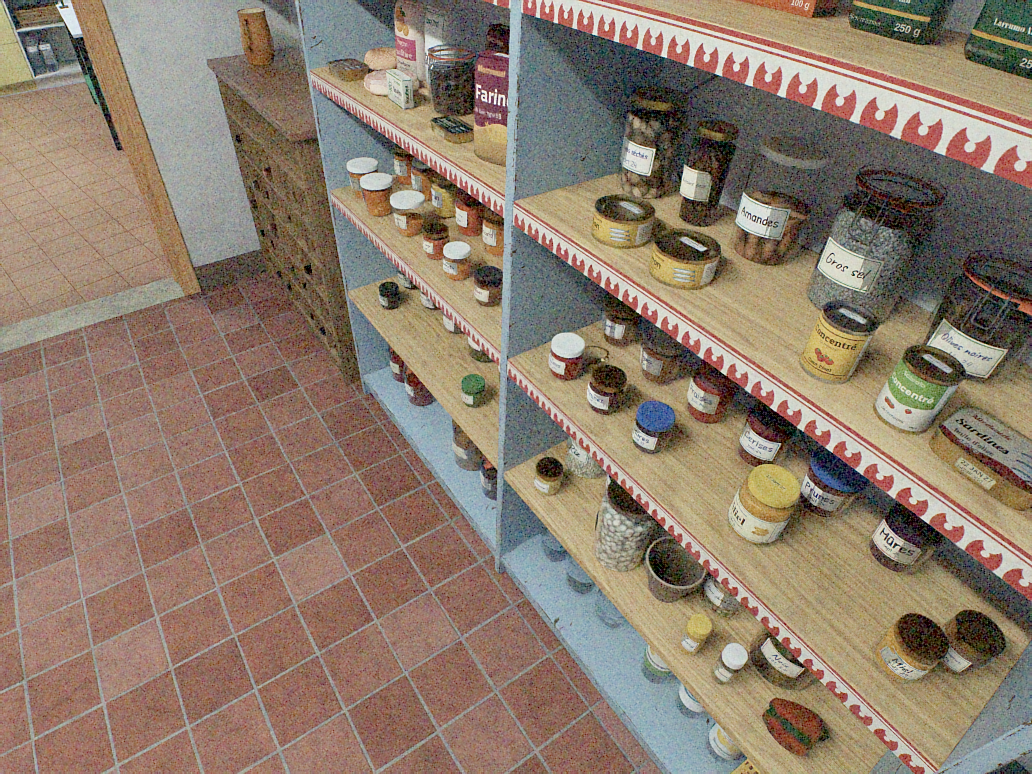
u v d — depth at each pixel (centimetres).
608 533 112.2
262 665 146.9
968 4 59.0
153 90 212.2
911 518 75.8
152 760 129.5
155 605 157.1
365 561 169.9
